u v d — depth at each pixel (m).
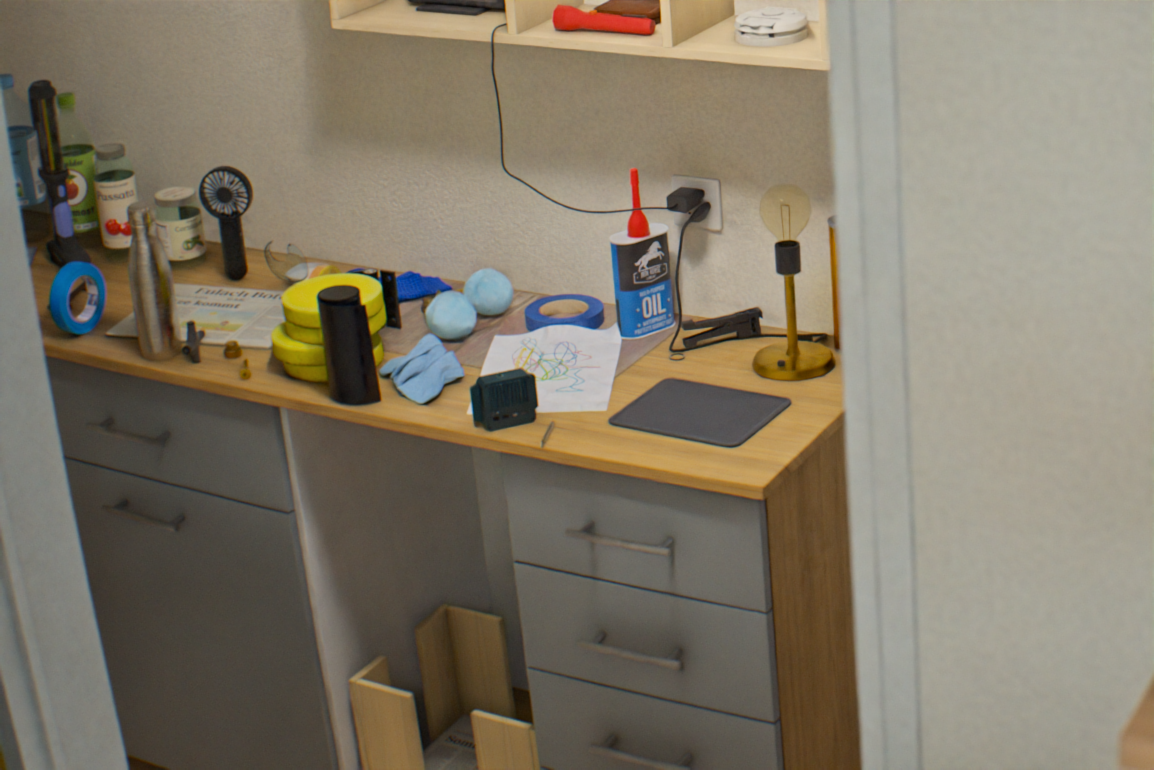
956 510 1.359
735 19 3.313
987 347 1.321
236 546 3.382
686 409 3.144
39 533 1.866
